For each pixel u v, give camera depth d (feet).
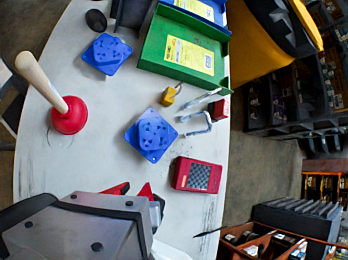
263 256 4.388
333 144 8.105
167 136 1.331
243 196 6.277
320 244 3.277
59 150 1.071
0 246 0.223
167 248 1.220
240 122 6.621
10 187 2.739
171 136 1.414
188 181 1.456
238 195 6.153
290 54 3.228
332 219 3.309
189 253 1.445
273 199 7.271
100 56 1.151
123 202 0.372
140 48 1.482
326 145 7.434
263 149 7.165
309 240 3.630
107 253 0.183
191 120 1.640
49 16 3.566
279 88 5.914
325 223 3.413
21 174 0.881
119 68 1.370
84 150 1.168
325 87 3.526
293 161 8.558
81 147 1.160
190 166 1.483
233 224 5.902
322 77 3.608
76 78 1.185
